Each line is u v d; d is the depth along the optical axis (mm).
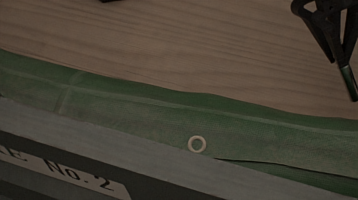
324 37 711
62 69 751
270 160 664
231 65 844
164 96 710
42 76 743
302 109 804
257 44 855
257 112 693
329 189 651
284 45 849
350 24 674
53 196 599
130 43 877
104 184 551
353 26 669
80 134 472
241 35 864
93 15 906
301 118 688
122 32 887
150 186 470
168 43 871
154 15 895
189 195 457
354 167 643
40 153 496
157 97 708
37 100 721
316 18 658
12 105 490
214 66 846
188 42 868
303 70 829
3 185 632
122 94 714
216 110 695
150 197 538
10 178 609
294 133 673
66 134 474
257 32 863
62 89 725
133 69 858
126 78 852
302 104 807
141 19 894
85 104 709
